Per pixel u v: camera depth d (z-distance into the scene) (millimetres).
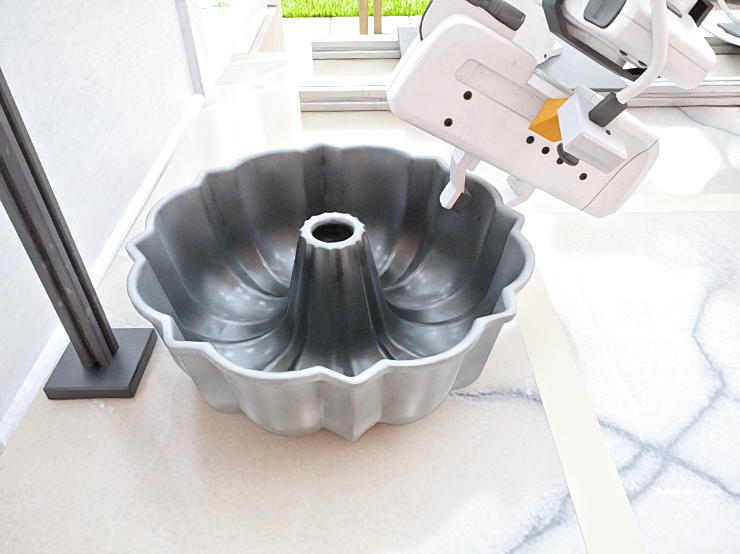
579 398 385
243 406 321
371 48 934
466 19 342
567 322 444
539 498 329
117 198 727
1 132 286
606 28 298
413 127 729
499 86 368
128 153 764
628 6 288
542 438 361
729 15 819
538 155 397
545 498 329
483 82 366
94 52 674
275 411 306
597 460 348
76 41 632
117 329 425
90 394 385
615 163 324
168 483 339
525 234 538
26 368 526
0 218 494
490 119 378
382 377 297
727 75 865
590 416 374
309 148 467
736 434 362
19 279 519
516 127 383
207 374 314
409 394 309
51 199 327
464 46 348
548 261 505
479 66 359
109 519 322
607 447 355
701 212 566
